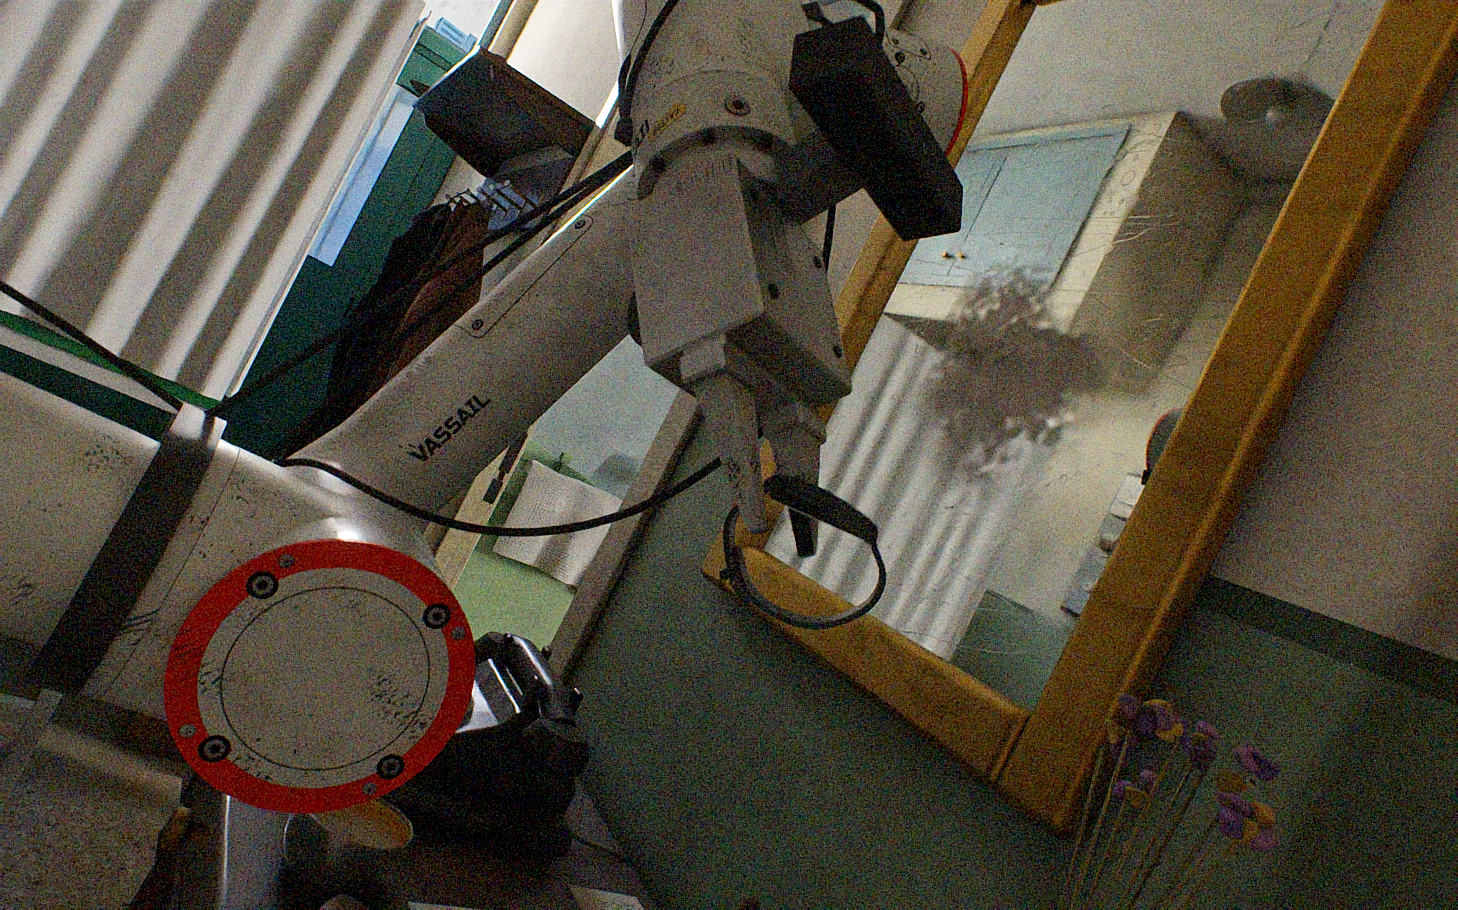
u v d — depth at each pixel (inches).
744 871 30.84
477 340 21.60
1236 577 21.82
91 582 13.31
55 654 13.54
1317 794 18.69
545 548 94.62
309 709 14.92
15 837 65.06
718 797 33.48
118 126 59.66
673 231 15.73
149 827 72.91
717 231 15.22
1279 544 21.34
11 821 66.35
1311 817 18.61
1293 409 22.40
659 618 41.84
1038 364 28.90
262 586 14.25
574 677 45.95
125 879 66.27
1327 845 18.20
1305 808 18.75
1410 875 17.00
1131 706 17.38
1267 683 20.31
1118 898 20.93
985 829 24.35
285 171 64.19
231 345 64.53
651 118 17.21
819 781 29.84
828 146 16.14
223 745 14.46
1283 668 20.17
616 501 98.28
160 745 82.52
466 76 89.51
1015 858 23.33
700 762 35.15
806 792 30.09
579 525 16.48
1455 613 18.11
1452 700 17.58
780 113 17.38
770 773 31.82
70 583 13.68
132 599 13.57
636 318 16.76
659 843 35.09
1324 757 18.86
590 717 43.09
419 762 15.86
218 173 62.70
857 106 14.59
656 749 37.80
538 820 31.72
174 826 28.90
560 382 22.50
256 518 14.82
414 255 101.09
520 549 93.12
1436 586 18.54
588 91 96.49
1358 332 21.91
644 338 15.33
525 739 30.41
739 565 14.71
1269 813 16.08
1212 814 20.09
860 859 27.21
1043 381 28.43
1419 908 16.71
